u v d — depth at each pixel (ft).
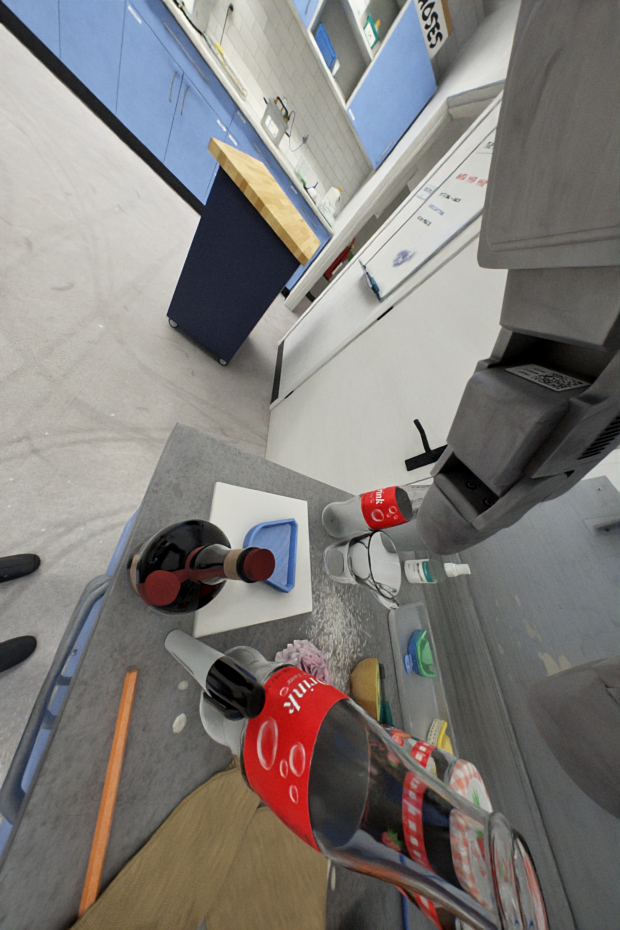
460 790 0.490
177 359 4.272
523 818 0.966
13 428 2.330
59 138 4.254
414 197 4.251
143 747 0.450
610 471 1.230
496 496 0.221
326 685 0.412
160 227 5.438
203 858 0.429
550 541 1.305
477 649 1.319
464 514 0.219
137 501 2.919
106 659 0.467
